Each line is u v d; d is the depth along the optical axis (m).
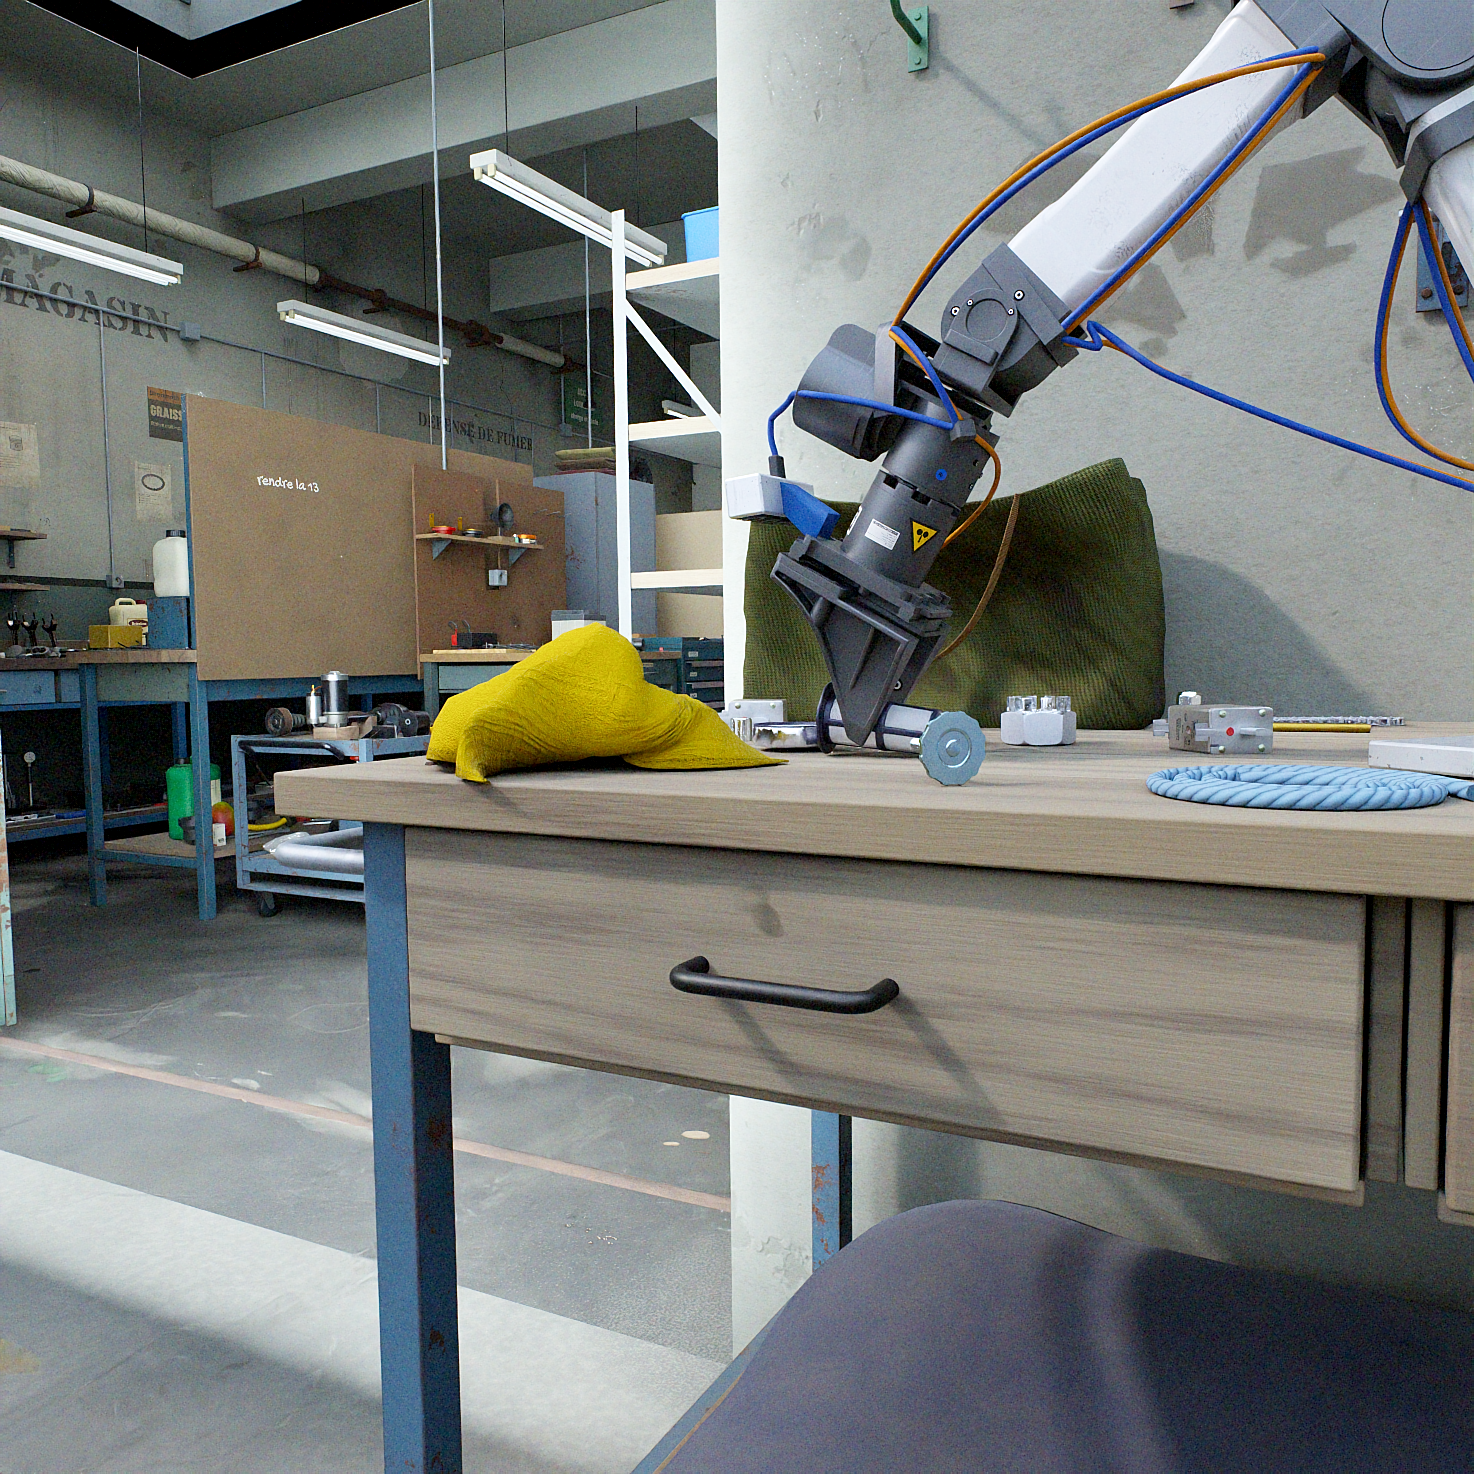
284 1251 1.799
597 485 6.257
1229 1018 0.498
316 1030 2.866
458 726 0.700
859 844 0.556
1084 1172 1.276
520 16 5.444
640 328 3.124
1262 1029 0.492
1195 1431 0.921
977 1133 0.576
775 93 1.354
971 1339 1.002
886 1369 0.981
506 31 5.573
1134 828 0.499
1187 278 1.170
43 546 5.904
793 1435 0.921
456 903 0.685
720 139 1.389
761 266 1.376
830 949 0.579
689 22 5.269
